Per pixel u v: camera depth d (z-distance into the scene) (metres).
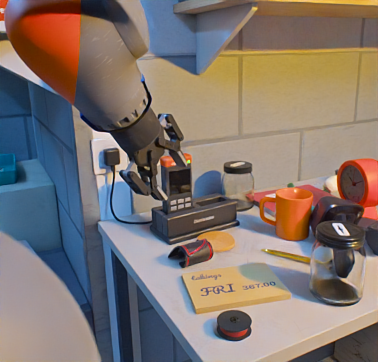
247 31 1.080
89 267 1.032
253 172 1.202
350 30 1.241
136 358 1.168
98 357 0.174
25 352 0.126
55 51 0.476
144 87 0.583
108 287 1.072
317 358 1.555
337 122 1.309
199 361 0.553
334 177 1.151
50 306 0.147
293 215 0.856
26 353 0.126
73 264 1.276
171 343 1.214
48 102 1.250
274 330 0.598
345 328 0.615
